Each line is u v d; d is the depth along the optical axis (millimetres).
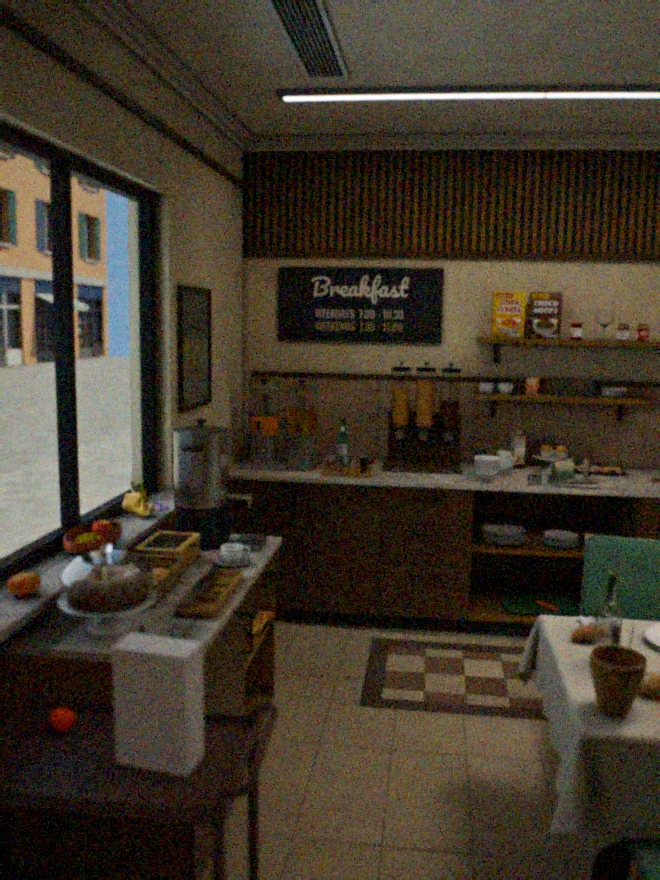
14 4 2152
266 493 4390
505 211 4632
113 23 2767
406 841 2608
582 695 2120
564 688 2192
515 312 4594
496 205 4633
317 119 4304
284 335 4904
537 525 4846
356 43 3104
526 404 4778
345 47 3153
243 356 4983
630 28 2857
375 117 4238
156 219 3516
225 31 2993
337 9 2762
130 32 2878
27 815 2233
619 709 1986
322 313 4852
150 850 2195
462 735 3308
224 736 1956
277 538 3279
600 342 4439
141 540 3207
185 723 1752
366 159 4682
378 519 4326
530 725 3397
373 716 3461
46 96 2362
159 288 3561
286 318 4887
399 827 2683
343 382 4909
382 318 4808
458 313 4765
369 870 2463
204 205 4039
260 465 4537
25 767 1791
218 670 2384
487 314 4743
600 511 4807
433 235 4695
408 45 3114
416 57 3255
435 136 4563
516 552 4289
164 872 2200
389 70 3434
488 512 4902
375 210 4719
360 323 4830
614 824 2705
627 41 2991
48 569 2505
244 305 4934
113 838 2205
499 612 4438
